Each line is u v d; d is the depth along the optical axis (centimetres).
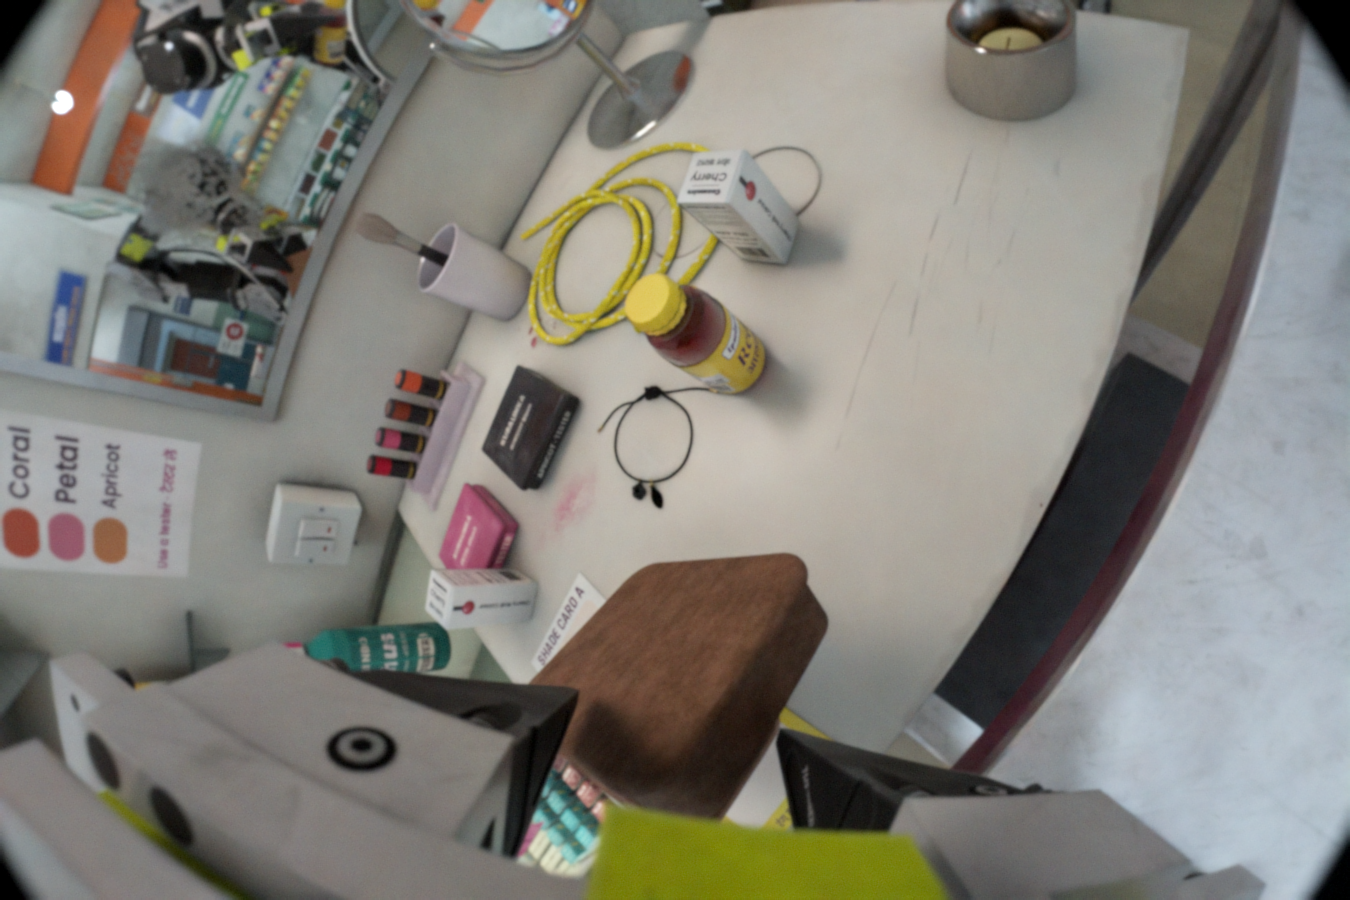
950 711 75.6
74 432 20.7
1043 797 5.0
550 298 36.2
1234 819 8.7
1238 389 11.4
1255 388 11.0
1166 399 54.1
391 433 38.2
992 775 15.1
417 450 40.7
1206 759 10.1
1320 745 7.4
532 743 6.8
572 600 30.8
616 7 38.5
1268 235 10.5
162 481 27.7
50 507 20.4
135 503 26.2
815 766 8.4
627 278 31.7
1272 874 7.0
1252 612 10.2
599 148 37.2
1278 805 7.8
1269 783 8.3
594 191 34.5
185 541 30.8
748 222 21.2
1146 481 55.1
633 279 31.5
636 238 31.8
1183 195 35.2
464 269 33.4
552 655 31.3
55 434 19.6
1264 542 10.3
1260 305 10.8
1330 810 6.4
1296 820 7.1
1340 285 8.5
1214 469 11.9
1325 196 8.6
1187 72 62.1
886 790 5.9
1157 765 11.3
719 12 160.8
